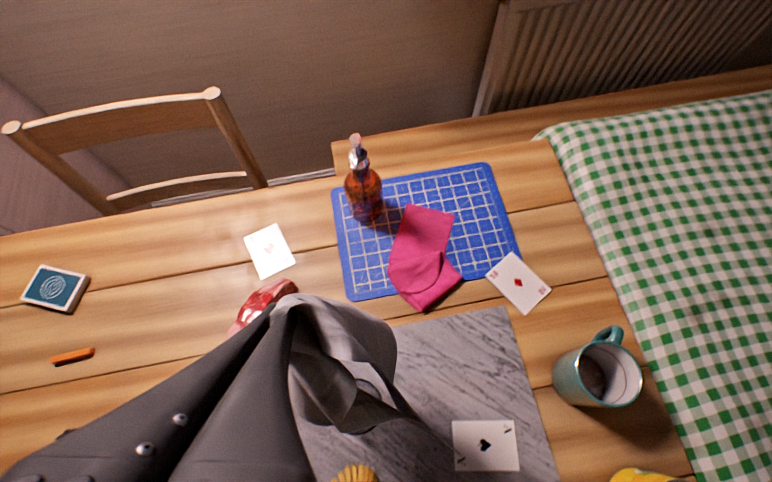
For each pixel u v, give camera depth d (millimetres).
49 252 702
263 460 68
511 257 660
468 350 607
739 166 714
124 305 658
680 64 1185
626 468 538
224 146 1268
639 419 564
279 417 80
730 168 713
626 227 672
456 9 978
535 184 718
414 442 561
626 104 1140
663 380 580
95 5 816
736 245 657
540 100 1209
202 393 89
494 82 1109
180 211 724
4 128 660
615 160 711
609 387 561
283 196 728
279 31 944
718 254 652
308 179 1500
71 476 65
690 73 1231
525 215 695
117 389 607
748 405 556
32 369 623
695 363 576
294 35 961
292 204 721
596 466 543
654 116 756
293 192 731
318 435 569
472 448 554
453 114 1333
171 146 1224
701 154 726
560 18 958
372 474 535
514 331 618
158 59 952
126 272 681
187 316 647
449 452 555
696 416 551
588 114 1131
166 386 90
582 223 685
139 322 646
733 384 567
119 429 76
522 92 1167
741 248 654
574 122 766
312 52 1013
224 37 932
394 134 1130
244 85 1067
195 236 703
